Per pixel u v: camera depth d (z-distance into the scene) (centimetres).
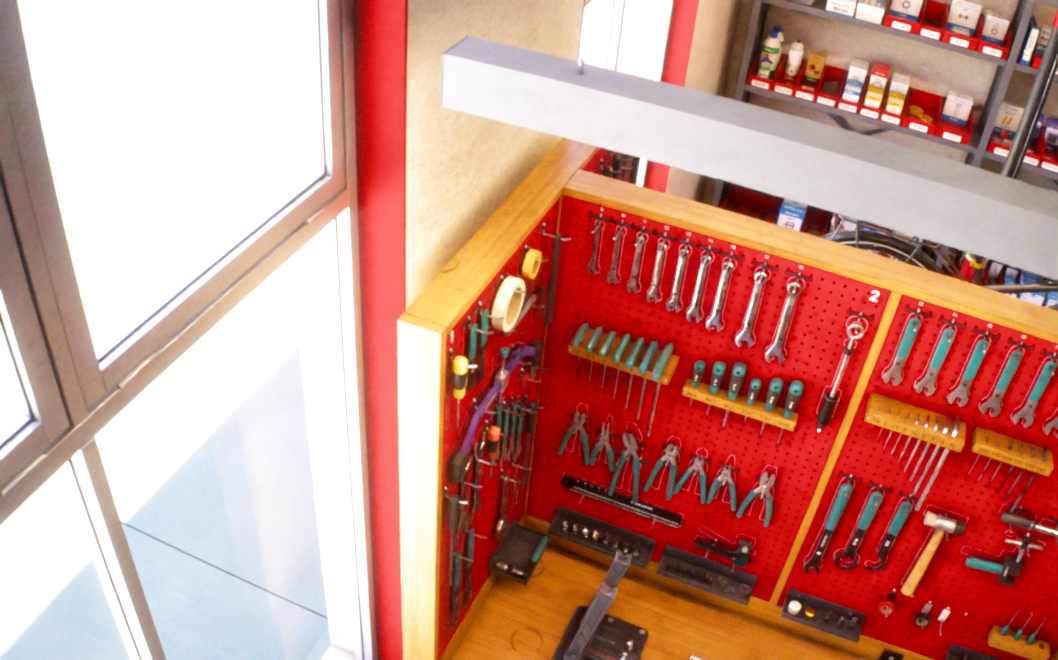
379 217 184.1
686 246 211.7
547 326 241.7
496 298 193.4
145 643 159.0
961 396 203.2
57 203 111.2
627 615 271.4
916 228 118.0
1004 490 213.6
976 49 415.1
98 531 141.1
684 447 246.4
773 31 463.5
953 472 216.8
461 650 258.8
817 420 220.1
